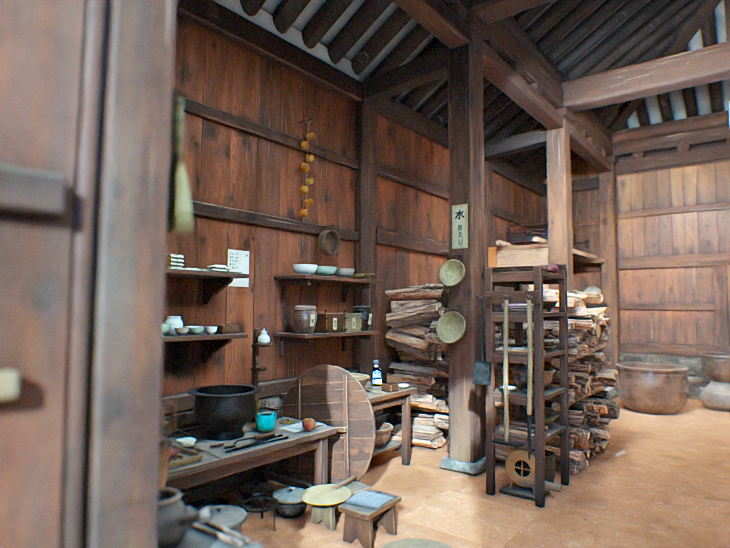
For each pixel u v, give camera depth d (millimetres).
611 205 6637
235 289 3092
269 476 2946
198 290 2889
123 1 1144
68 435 1038
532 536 2374
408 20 3788
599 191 6741
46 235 1019
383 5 3557
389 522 2398
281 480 2882
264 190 3296
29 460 981
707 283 6054
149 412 1163
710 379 5456
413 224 4633
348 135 3990
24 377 981
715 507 2711
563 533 2405
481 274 3450
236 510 2326
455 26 3312
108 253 1103
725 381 5323
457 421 3364
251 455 2295
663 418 4952
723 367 5290
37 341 1000
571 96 5028
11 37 986
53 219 1029
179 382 2774
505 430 2779
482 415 3405
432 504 2759
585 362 3783
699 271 6113
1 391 917
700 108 6231
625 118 6527
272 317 3314
